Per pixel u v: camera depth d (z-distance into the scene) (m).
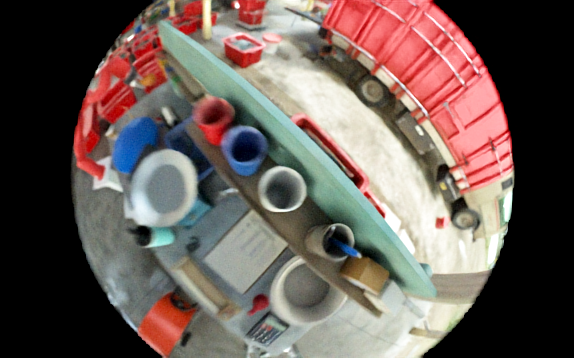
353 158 1.920
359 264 0.318
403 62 1.427
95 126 0.941
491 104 0.665
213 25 2.302
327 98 2.166
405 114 1.888
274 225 0.365
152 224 0.320
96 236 0.750
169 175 0.392
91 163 0.447
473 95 0.884
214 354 0.785
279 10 3.303
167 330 0.415
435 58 1.028
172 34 0.329
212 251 0.545
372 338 1.189
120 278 0.748
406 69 1.464
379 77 1.835
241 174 0.369
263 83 1.960
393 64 1.550
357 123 2.158
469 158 1.343
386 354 1.072
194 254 0.525
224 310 0.445
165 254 0.484
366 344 1.143
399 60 1.448
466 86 0.885
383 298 0.290
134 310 0.656
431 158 2.564
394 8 0.883
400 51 1.347
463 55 0.673
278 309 0.473
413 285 0.299
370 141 2.112
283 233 0.364
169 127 0.650
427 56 1.095
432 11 0.557
